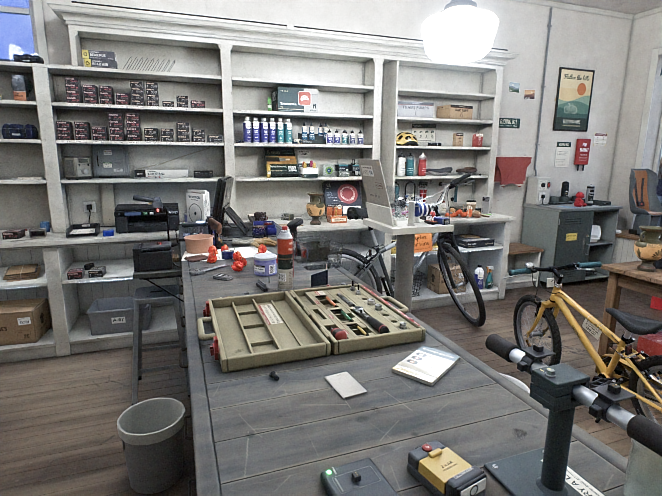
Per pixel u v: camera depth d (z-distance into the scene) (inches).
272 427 30.93
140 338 102.05
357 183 154.93
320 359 41.30
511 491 24.92
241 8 134.39
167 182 136.43
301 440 29.55
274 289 62.68
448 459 25.86
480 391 35.89
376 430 30.69
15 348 111.50
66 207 126.98
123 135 121.77
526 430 30.83
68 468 74.48
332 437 29.89
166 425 76.07
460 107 156.71
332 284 65.28
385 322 47.49
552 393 22.75
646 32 183.52
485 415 32.57
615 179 200.38
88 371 107.63
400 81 156.63
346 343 42.13
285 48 130.43
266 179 136.31
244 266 72.88
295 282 66.17
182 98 124.10
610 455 28.30
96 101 117.36
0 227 123.59
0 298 127.04
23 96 111.52
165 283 142.28
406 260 70.63
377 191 67.77
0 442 81.03
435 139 166.11
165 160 134.99
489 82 164.19
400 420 31.87
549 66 178.27
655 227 98.97
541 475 25.29
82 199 129.28
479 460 27.75
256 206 147.57
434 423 31.55
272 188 148.25
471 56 90.31
